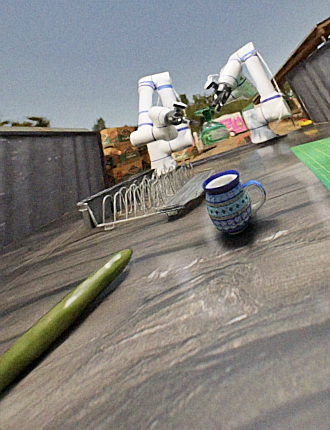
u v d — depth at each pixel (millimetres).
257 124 1058
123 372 130
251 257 201
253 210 264
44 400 128
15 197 657
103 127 29159
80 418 113
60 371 145
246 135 2507
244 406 97
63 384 135
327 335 115
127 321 170
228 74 640
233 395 102
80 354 153
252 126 1080
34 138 796
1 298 279
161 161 996
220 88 610
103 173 1117
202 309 159
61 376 141
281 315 135
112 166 5057
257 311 143
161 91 1103
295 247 196
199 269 208
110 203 504
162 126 741
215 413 98
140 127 791
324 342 112
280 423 88
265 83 1032
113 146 4918
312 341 115
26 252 455
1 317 234
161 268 231
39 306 232
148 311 174
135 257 275
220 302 160
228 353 122
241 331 133
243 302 154
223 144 8761
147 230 359
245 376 108
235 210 245
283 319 132
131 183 603
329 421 85
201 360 123
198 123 622
